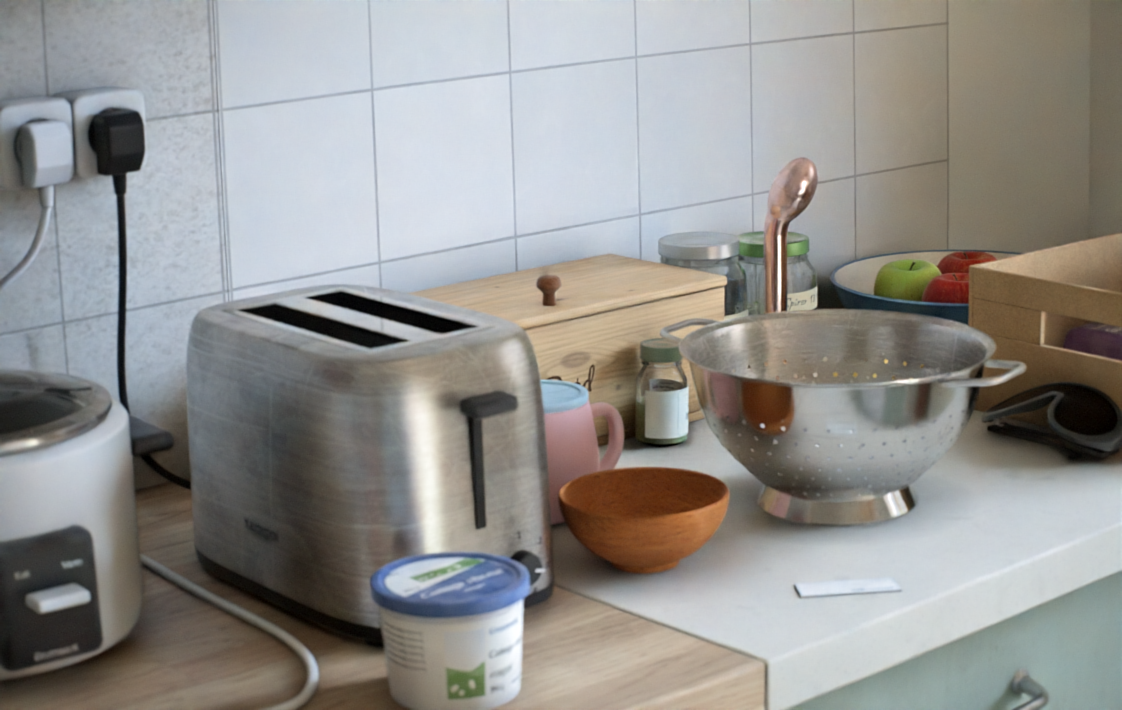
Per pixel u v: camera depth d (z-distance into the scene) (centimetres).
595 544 153.1
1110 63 250.8
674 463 181.4
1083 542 159.7
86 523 135.7
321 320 151.6
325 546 142.7
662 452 184.6
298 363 142.2
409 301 155.4
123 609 140.0
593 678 136.6
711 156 213.6
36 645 132.8
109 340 173.2
